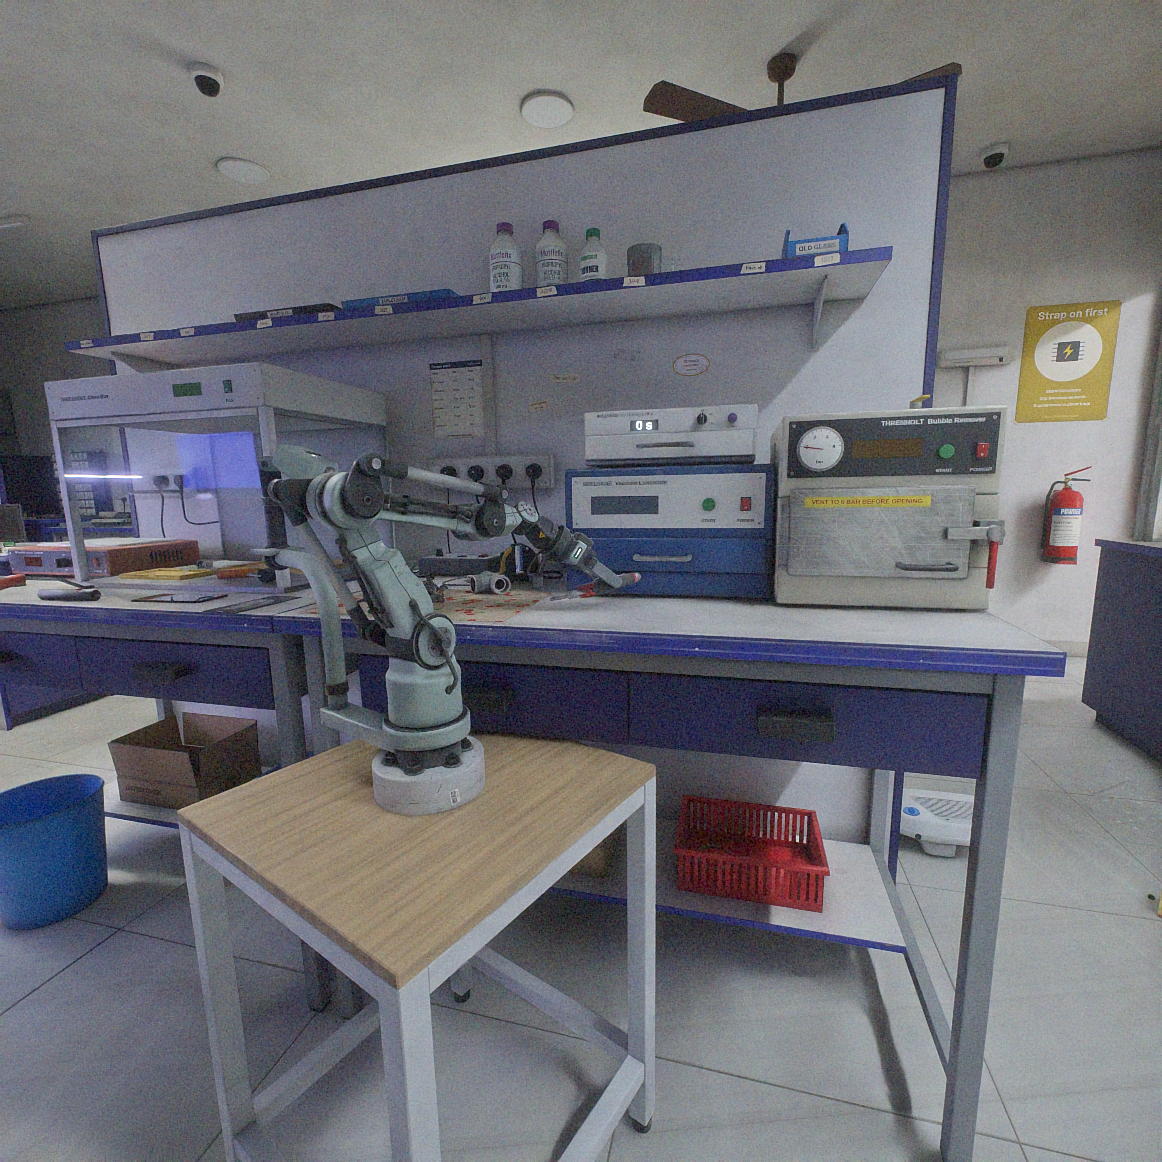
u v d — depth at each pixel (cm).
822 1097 95.8
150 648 109.1
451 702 73.3
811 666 78.2
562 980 119.4
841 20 204.1
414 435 154.0
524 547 122.3
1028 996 113.6
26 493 486.1
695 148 125.7
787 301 123.1
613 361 137.5
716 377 132.1
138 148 271.0
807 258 104.3
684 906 117.2
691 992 116.0
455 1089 98.1
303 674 110.5
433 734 71.1
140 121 251.6
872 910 115.2
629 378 137.1
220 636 104.3
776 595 93.6
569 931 132.6
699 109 212.2
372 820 69.8
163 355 159.6
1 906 134.8
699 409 99.3
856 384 124.9
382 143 270.8
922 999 97.7
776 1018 109.9
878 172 117.7
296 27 202.6
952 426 83.2
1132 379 303.2
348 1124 93.0
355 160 284.2
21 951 129.8
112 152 273.7
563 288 116.3
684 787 150.1
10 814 145.4
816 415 87.7
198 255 162.4
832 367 125.6
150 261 166.8
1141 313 297.8
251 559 164.1
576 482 103.4
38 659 117.7
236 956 127.4
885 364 122.9
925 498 83.7
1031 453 320.0
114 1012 114.0
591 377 139.4
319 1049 91.1
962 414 82.6
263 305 159.6
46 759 225.3
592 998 115.0
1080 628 327.3
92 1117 94.7
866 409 125.2
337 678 81.1
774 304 125.0
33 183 299.3
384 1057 50.6
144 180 298.4
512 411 145.9
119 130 257.4
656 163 128.2
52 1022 112.1
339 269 151.9
